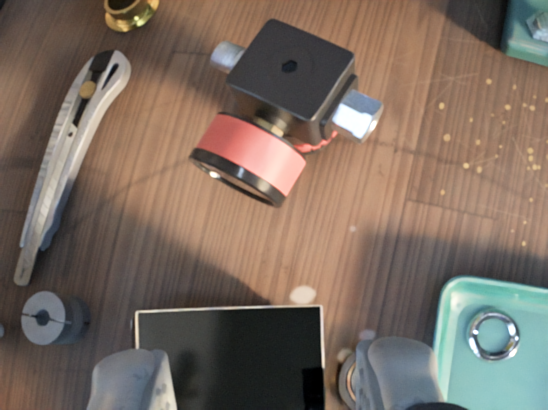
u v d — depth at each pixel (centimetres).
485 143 34.5
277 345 28.4
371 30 33.7
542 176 34.8
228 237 34.0
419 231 34.6
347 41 33.6
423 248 34.7
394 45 33.8
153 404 11.1
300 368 28.8
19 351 33.6
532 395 35.2
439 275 34.9
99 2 32.3
